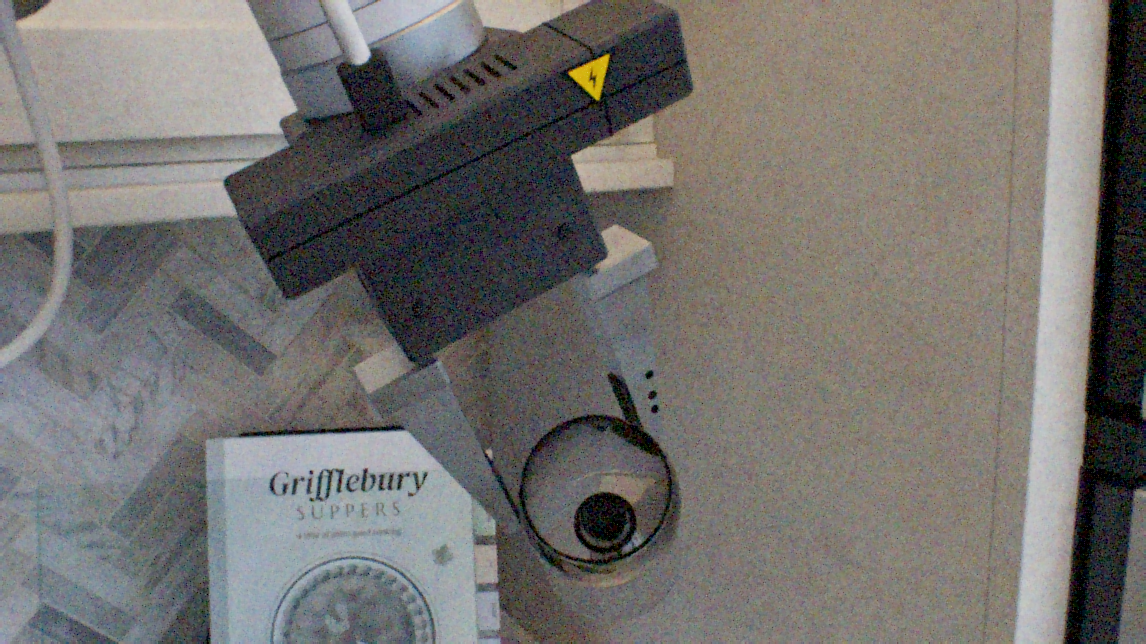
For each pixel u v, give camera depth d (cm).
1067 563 47.4
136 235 78.8
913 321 49.5
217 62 50.6
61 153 49.3
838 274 53.8
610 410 77.6
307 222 23.1
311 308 87.2
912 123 48.0
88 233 77.0
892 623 53.3
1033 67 41.8
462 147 24.1
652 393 37.6
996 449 46.0
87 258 77.2
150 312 80.3
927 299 48.6
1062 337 44.2
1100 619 46.8
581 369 80.9
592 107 25.3
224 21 51.3
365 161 23.2
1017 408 44.7
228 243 82.7
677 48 25.6
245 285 83.9
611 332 35.8
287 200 22.7
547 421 87.6
